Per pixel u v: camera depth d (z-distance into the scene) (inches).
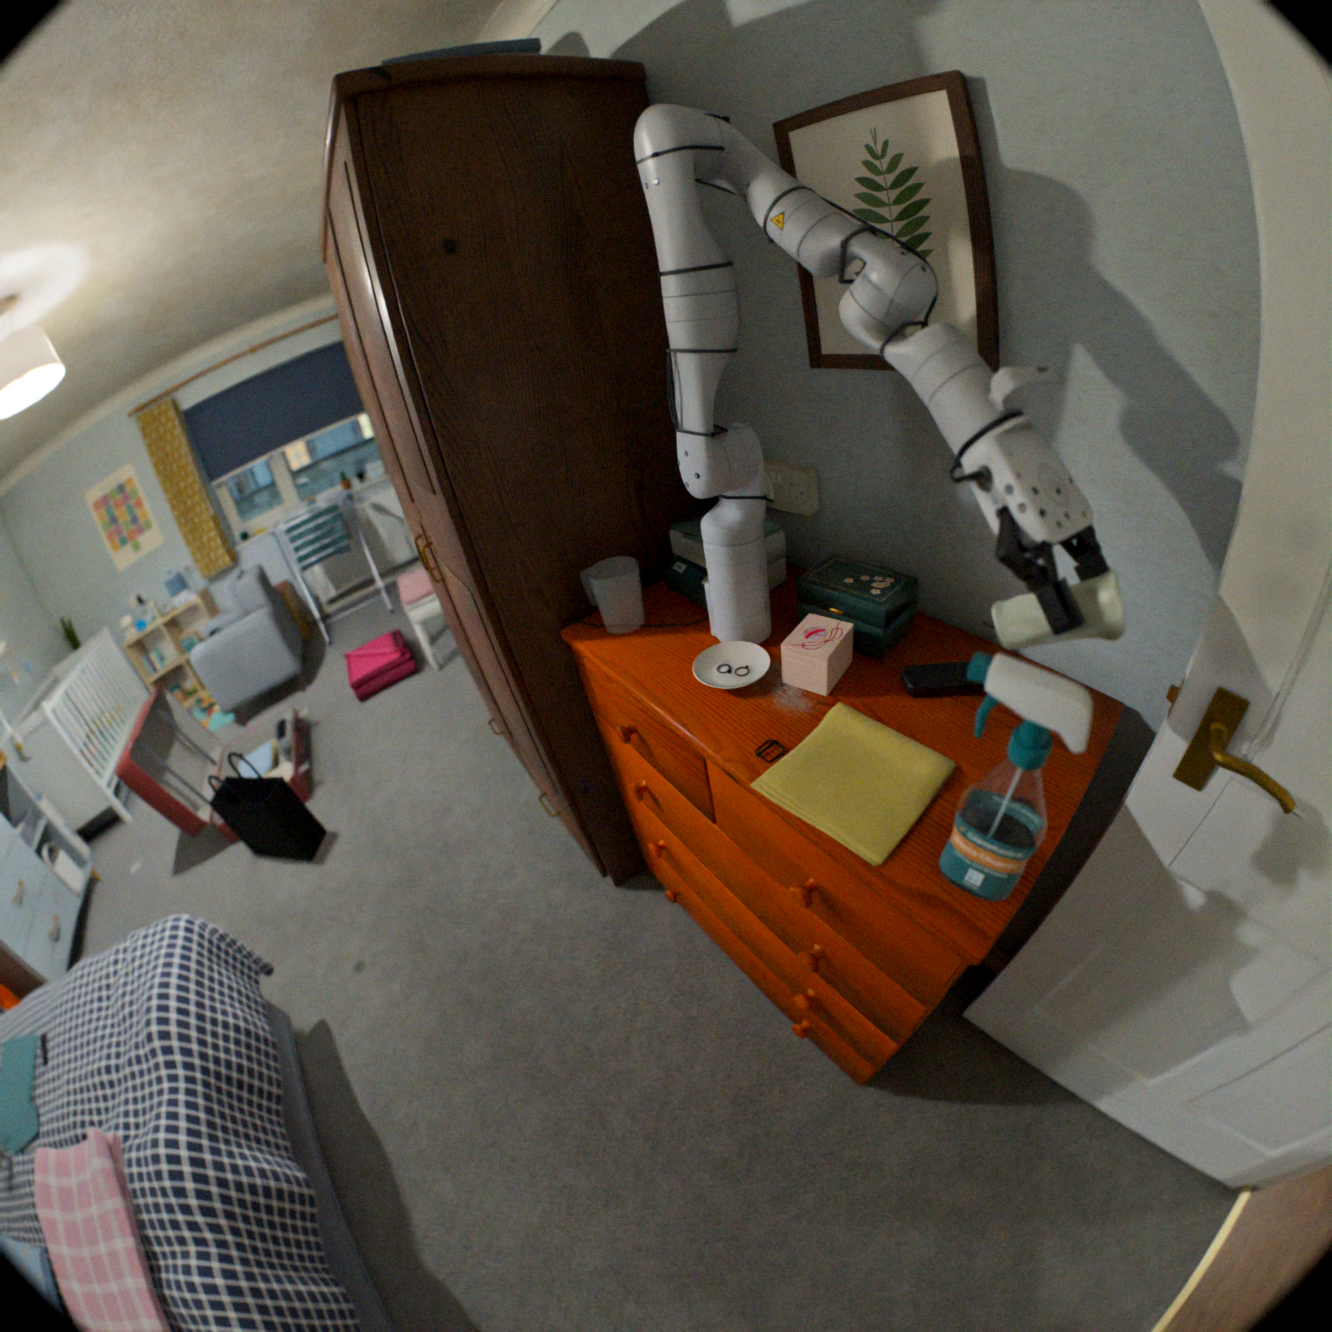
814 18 13.85
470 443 30.40
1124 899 19.38
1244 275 7.89
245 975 36.15
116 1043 19.33
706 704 28.27
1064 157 11.31
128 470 93.15
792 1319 17.56
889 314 15.16
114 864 66.66
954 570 29.00
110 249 28.17
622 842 54.45
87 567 92.55
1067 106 9.34
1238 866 12.99
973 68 11.04
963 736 22.58
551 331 30.19
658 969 48.11
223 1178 14.92
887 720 24.60
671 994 45.59
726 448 25.00
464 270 25.22
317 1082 37.72
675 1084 37.84
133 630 102.55
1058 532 12.50
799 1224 25.06
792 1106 34.26
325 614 149.76
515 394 30.74
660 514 41.29
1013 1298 12.87
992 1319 11.90
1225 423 12.07
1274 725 10.92
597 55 25.13
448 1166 31.49
